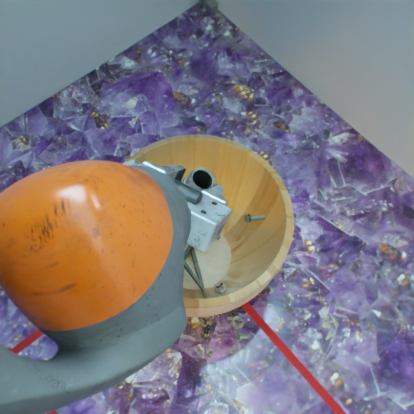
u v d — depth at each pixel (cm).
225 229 104.4
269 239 96.6
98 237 39.9
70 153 112.7
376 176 110.6
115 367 43.5
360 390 94.3
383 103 104.8
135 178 45.2
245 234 102.4
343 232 105.7
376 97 105.3
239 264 101.4
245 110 116.9
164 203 47.1
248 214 96.5
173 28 125.6
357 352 96.8
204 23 126.2
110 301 42.0
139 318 43.8
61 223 39.4
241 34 124.9
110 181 41.9
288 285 101.5
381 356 96.5
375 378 95.1
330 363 96.0
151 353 44.8
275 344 97.2
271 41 119.4
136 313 43.4
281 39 116.5
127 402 93.4
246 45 123.7
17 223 40.0
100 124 115.5
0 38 100.5
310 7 105.3
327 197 108.7
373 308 99.9
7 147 113.2
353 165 111.6
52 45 109.0
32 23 102.6
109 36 117.2
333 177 110.5
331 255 103.9
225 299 83.9
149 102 117.7
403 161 109.5
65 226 39.4
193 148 97.2
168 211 46.8
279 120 115.9
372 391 94.2
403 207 107.8
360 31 99.4
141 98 118.1
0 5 96.1
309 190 109.3
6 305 100.1
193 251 101.1
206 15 127.1
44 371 41.1
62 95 118.3
